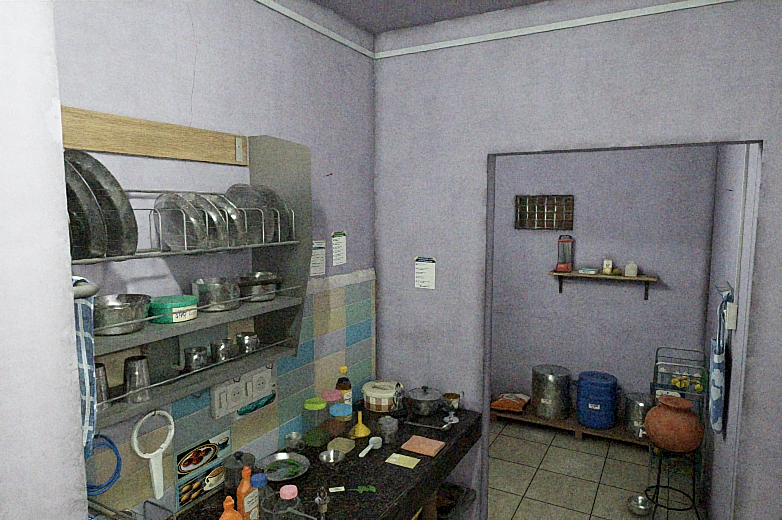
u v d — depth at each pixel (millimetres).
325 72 2160
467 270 2358
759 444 1874
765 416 1857
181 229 1348
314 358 2184
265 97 1854
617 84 1985
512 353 4664
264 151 1747
